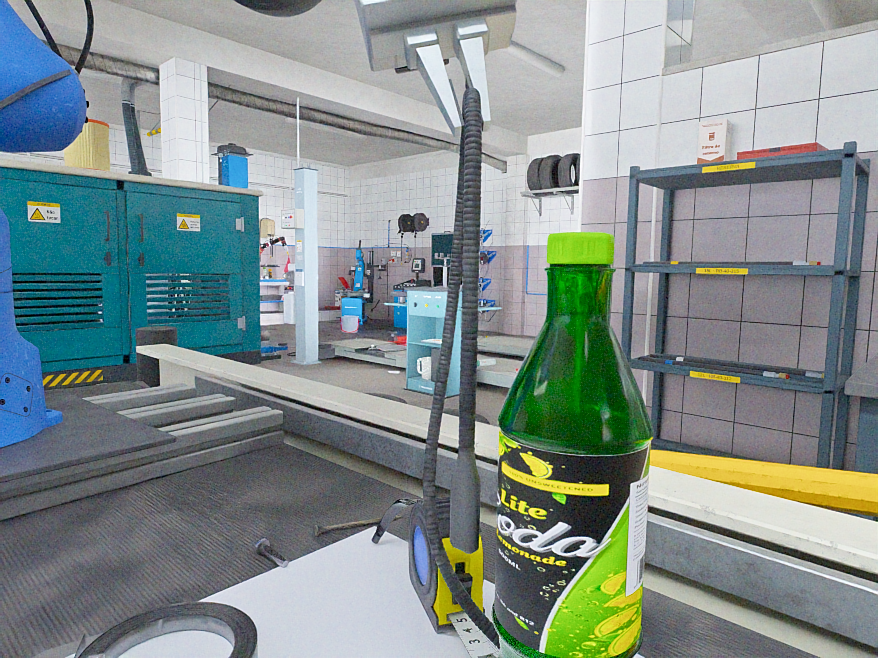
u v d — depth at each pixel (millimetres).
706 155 2135
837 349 1692
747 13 5004
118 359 2799
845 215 1658
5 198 2408
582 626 215
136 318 2830
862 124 1907
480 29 311
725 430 2260
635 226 2098
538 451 215
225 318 3181
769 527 372
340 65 6475
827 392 1715
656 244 2402
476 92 259
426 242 11564
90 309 2680
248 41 5824
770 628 415
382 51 321
